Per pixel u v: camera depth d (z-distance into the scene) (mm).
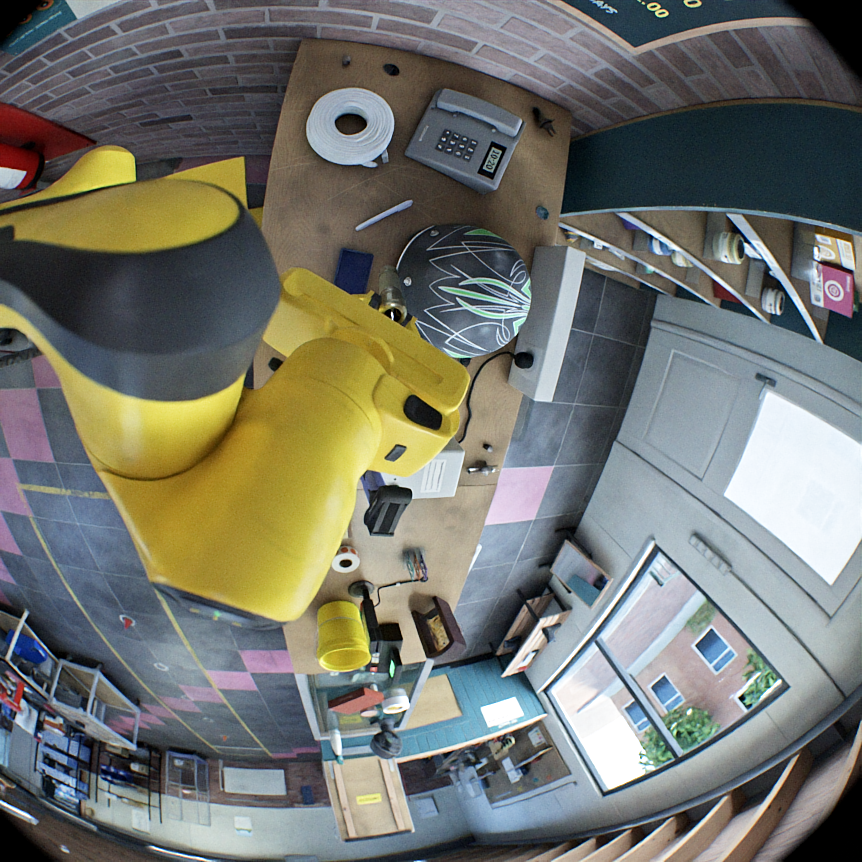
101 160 214
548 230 721
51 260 52
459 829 3654
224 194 95
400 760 2263
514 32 332
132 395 86
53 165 574
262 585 119
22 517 1368
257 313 106
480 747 3438
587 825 1597
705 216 687
